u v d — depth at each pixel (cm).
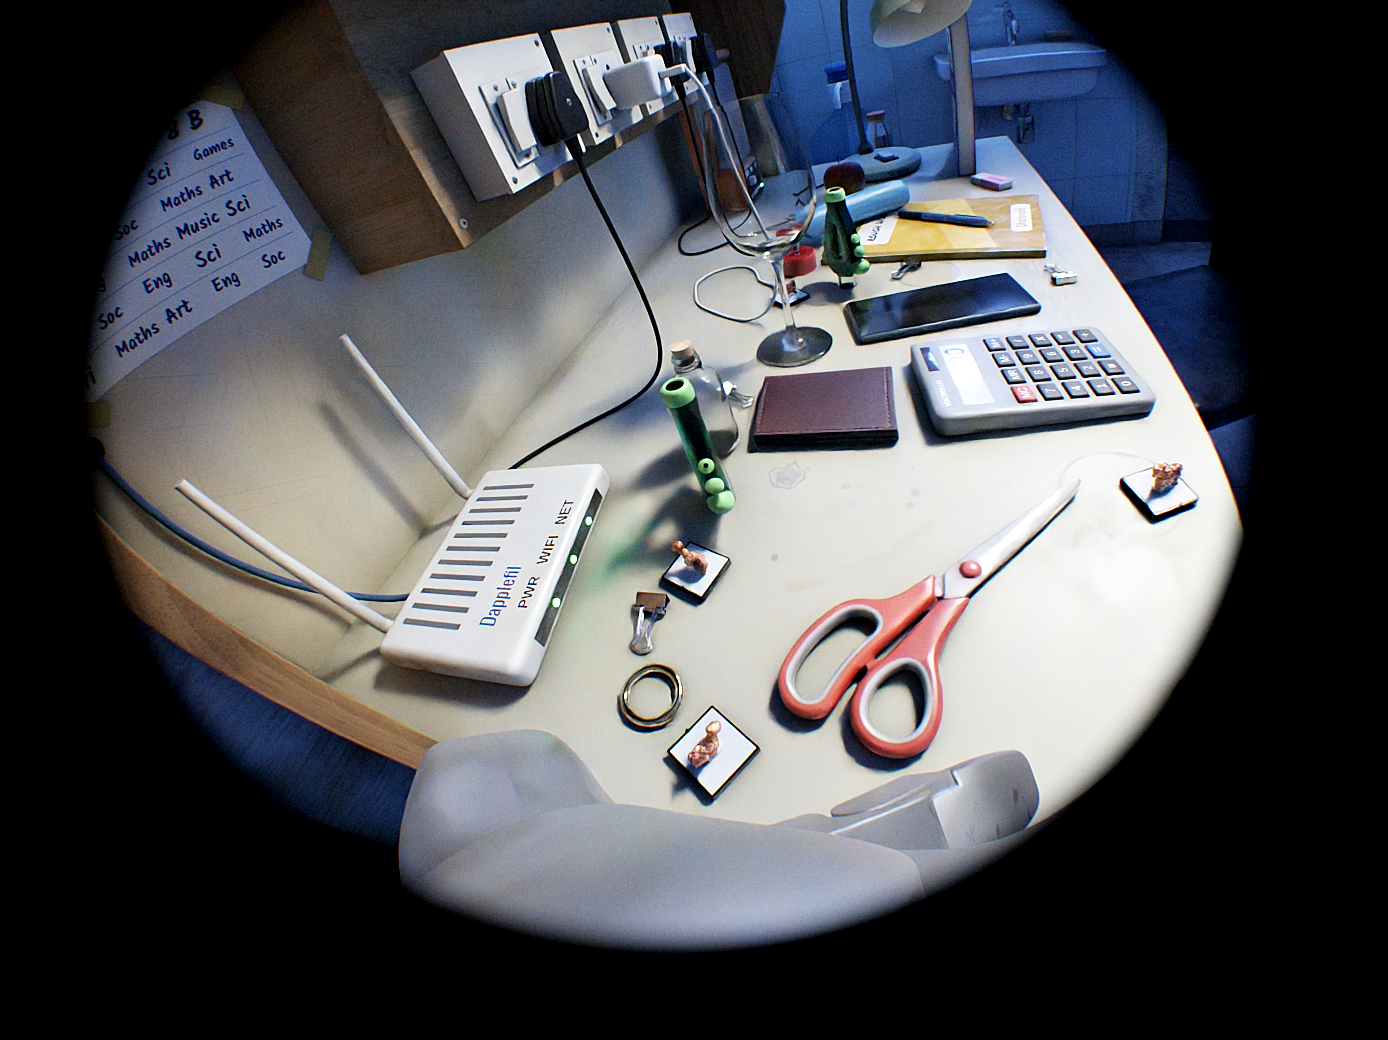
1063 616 22.4
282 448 32.3
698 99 69.2
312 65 25.9
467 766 8.4
